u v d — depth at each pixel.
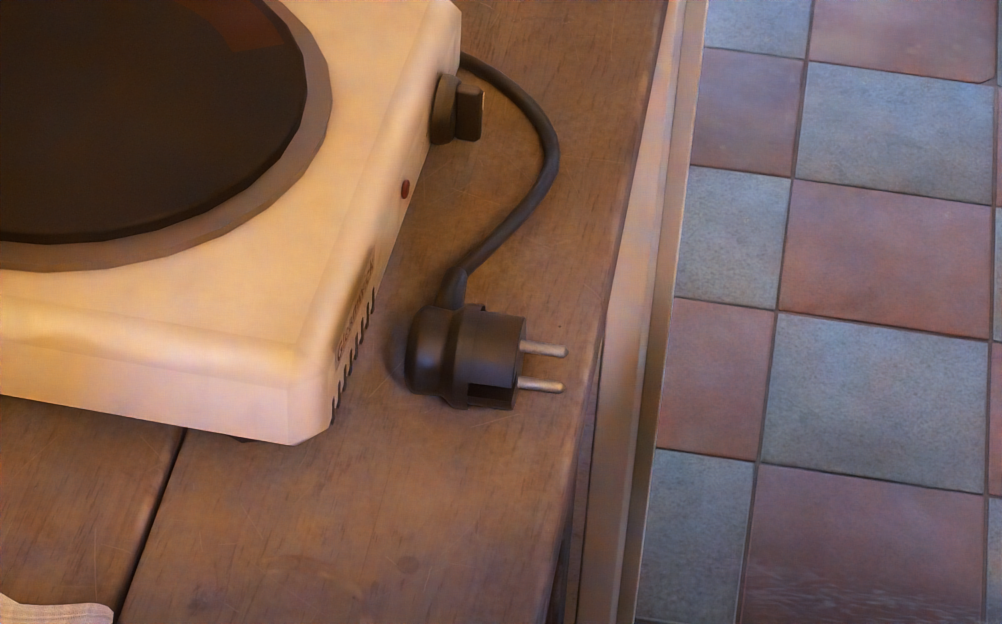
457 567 0.894
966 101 2.549
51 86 0.978
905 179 2.449
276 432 0.902
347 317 0.916
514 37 1.136
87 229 0.912
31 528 0.898
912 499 2.123
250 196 0.940
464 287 0.974
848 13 2.656
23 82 0.979
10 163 0.938
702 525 2.089
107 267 0.911
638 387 1.639
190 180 0.935
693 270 2.331
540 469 0.932
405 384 0.963
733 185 2.429
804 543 2.079
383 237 0.963
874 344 2.267
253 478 0.922
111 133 0.954
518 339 0.930
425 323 0.935
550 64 1.122
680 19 1.457
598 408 1.613
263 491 0.917
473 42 1.132
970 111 2.537
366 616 0.875
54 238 0.911
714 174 2.440
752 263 2.343
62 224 0.913
